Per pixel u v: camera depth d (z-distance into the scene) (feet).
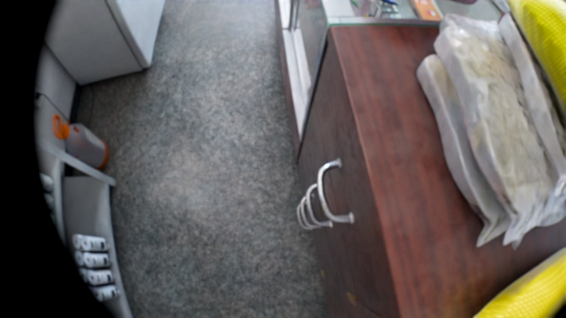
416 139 1.177
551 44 0.791
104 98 3.777
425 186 1.093
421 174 1.113
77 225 2.472
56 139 2.689
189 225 3.345
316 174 2.330
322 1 1.437
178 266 3.030
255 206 3.680
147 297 2.629
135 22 3.280
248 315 2.941
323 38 1.512
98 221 2.659
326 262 2.506
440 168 1.139
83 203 2.674
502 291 0.847
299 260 3.463
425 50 1.413
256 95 4.396
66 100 3.119
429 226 1.021
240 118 4.184
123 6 2.773
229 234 3.430
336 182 1.658
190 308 2.770
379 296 1.089
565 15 0.757
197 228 3.357
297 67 3.409
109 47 3.194
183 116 4.005
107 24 2.783
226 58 4.583
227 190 3.692
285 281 3.290
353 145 1.253
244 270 3.247
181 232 3.269
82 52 2.953
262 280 3.234
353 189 1.329
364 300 1.339
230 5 5.119
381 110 1.205
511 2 1.030
